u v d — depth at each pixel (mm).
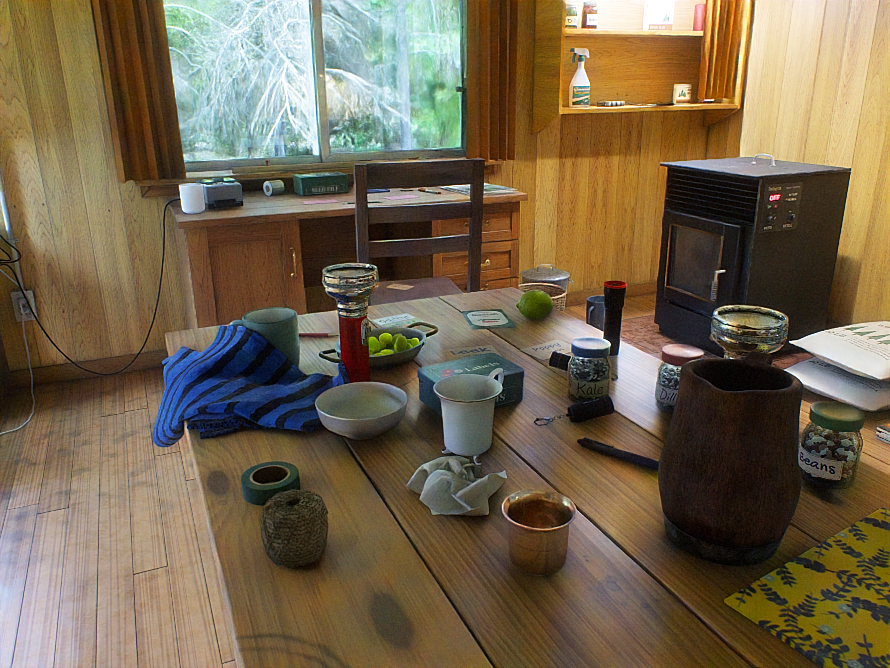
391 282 2791
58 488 2266
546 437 948
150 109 2842
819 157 3445
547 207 3796
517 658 586
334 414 984
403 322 1398
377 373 1162
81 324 3058
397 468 876
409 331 1272
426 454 908
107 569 1884
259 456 908
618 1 3596
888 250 3196
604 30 3437
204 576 1854
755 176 2854
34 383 3041
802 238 3065
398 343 1173
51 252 2932
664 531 748
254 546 732
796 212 3002
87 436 2601
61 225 2918
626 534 744
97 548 1970
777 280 3079
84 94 2816
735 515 663
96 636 1659
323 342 1304
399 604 648
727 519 667
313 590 667
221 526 765
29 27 2683
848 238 3366
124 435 2605
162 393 2955
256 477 835
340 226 3298
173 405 1059
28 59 2711
